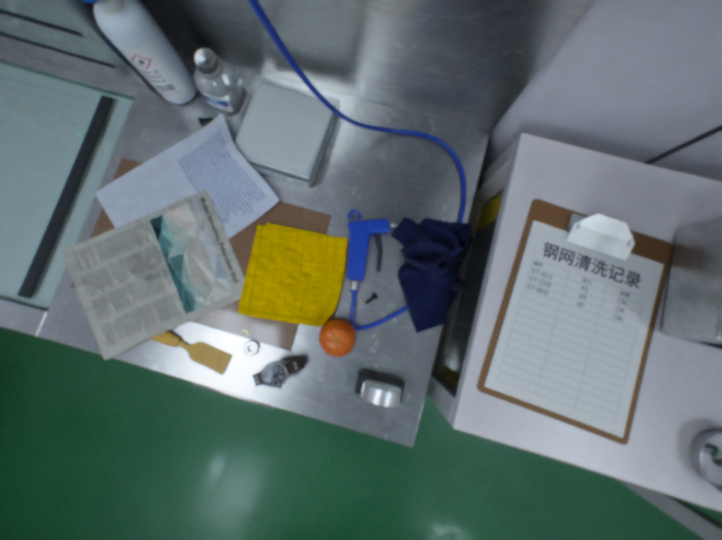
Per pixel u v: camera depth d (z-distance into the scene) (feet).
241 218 2.062
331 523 4.228
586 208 1.805
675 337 1.652
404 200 2.083
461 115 2.051
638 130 1.854
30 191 2.143
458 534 4.211
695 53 1.374
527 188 1.820
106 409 4.415
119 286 2.003
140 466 4.321
